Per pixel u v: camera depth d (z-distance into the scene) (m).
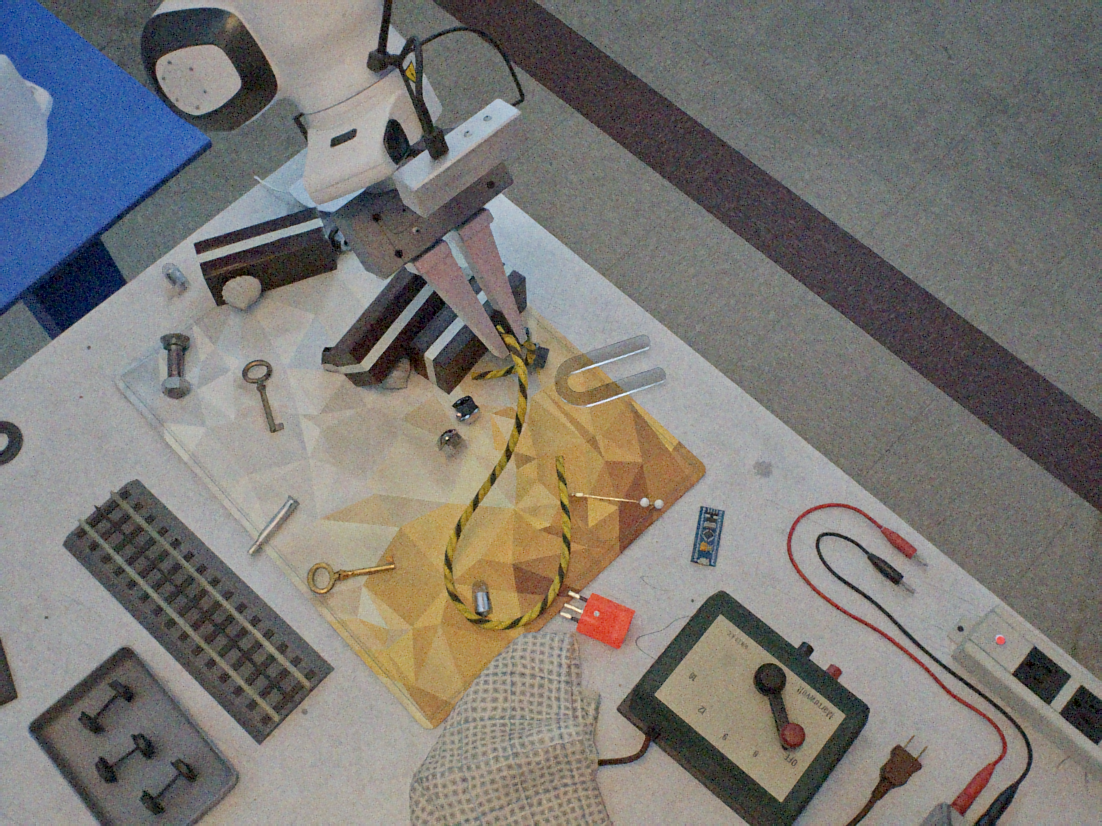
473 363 1.078
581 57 2.428
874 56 2.439
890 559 1.014
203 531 1.017
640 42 2.447
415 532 1.016
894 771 0.922
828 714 0.869
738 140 2.341
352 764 0.935
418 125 0.788
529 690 0.932
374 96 0.772
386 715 0.952
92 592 0.993
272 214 1.159
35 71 1.244
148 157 1.198
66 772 0.918
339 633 0.977
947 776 0.937
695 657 0.886
